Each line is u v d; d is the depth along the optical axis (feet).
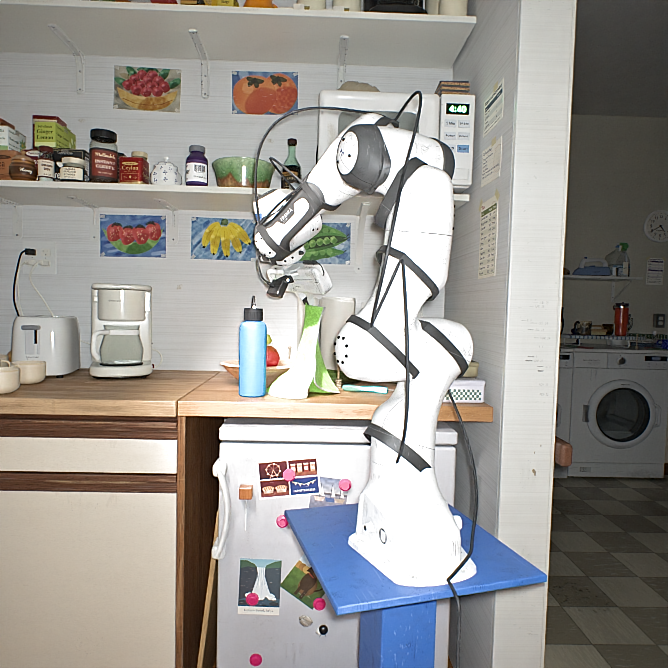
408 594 2.353
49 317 5.216
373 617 2.863
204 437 4.978
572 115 13.375
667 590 7.066
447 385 2.812
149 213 6.024
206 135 5.993
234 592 4.247
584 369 11.593
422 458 2.736
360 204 5.455
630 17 8.954
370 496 2.803
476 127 5.063
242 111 5.980
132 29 5.324
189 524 4.446
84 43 5.638
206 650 4.596
